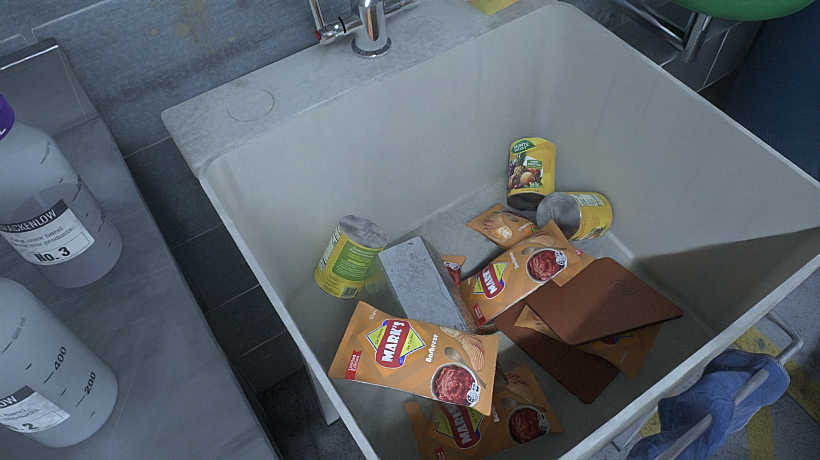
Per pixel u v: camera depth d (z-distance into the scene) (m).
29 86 0.615
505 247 0.928
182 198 0.875
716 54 1.602
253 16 0.739
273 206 0.801
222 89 0.765
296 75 0.776
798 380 1.399
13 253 0.578
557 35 0.887
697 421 0.584
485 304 0.854
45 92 0.629
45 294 0.550
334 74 0.775
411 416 0.808
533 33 0.874
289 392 1.422
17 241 0.486
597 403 0.830
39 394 0.402
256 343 1.261
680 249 0.871
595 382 0.843
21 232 0.476
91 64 0.663
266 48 0.782
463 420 0.775
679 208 0.838
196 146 0.708
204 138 0.716
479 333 0.804
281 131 0.727
